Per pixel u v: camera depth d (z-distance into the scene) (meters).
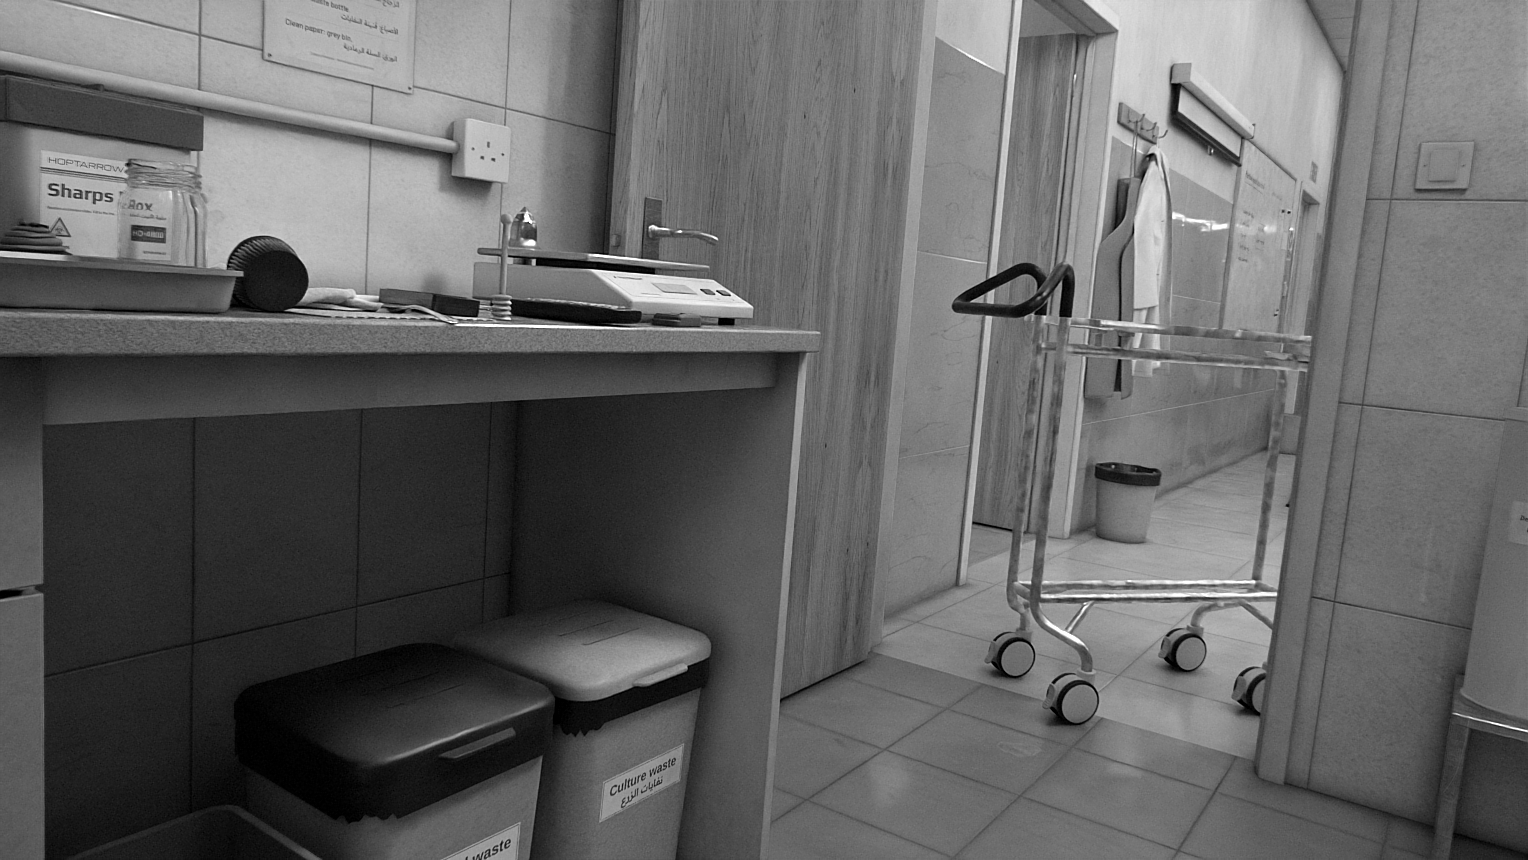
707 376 1.382
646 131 1.811
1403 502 2.011
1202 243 5.756
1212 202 5.831
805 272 2.259
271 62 1.396
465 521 1.768
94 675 1.310
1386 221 2.004
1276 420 2.697
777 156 2.125
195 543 1.394
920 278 3.024
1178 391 5.724
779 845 1.769
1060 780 2.096
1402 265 1.992
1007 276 2.501
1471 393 1.939
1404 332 1.996
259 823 1.102
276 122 1.413
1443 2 1.933
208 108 1.337
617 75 1.928
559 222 1.857
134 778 1.366
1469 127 1.920
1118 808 1.992
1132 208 4.355
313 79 1.448
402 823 1.124
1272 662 2.160
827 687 2.512
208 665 1.430
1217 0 5.384
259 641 1.487
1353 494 2.059
